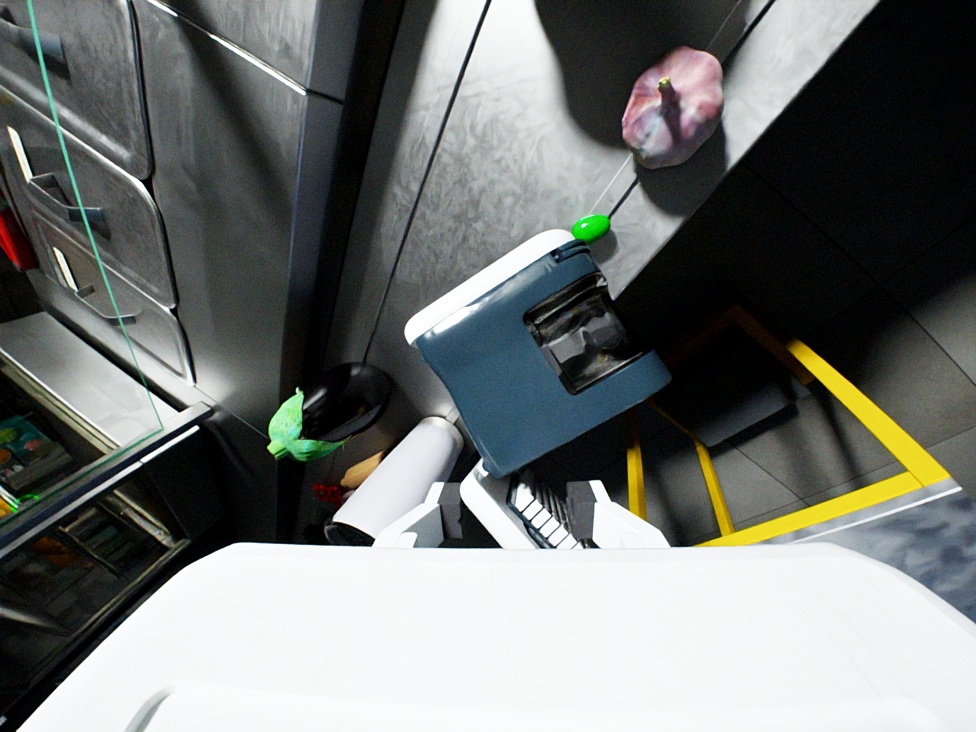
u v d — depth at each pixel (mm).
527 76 194
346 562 82
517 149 220
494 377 117
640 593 69
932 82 537
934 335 773
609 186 211
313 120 213
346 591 74
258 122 217
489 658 58
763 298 888
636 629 61
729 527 777
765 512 1296
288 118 208
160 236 316
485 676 55
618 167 205
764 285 869
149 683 54
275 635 64
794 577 69
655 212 212
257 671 57
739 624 60
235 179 251
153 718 50
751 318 803
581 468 1530
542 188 228
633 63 174
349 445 532
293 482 731
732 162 183
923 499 274
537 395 112
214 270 323
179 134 244
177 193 281
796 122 665
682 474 1340
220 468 687
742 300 760
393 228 283
